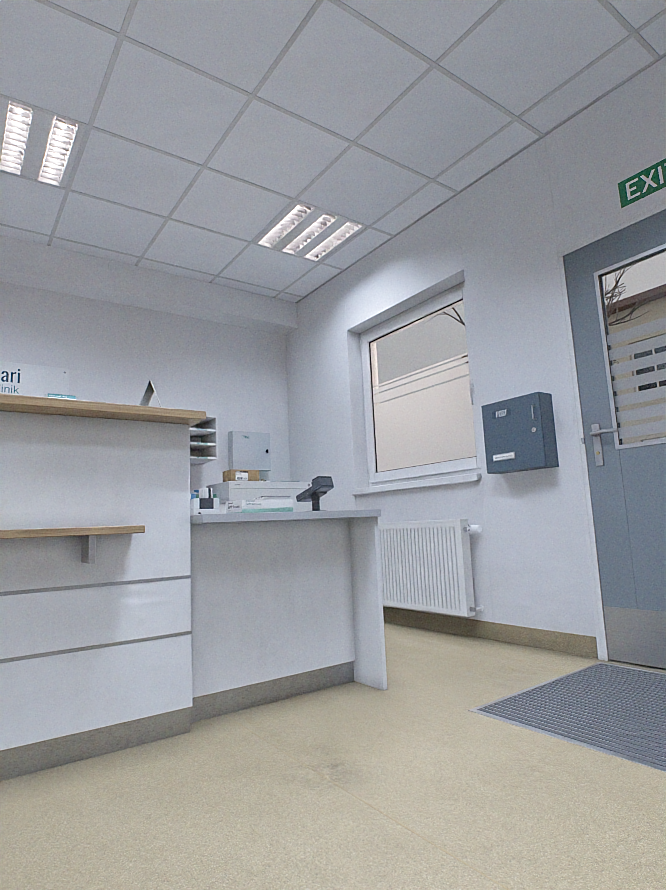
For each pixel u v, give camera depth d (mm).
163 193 3204
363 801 1313
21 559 1587
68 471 1698
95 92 2430
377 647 2225
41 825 1255
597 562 2508
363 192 3290
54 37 2141
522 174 2960
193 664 1929
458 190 3310
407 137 2827
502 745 1599
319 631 2254
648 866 1008
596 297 2571
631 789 1299
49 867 1091
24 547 1596
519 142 2898
